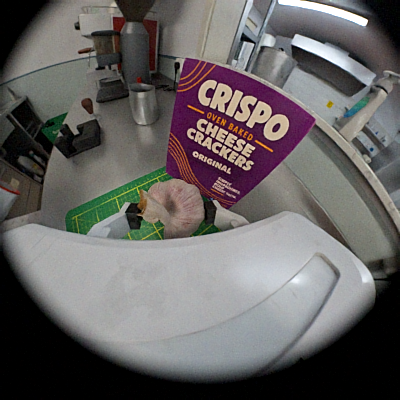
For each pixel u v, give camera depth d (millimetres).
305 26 878
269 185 288
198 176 179
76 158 187
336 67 1158
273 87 207
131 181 202
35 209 333
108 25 244
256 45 513
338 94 1405
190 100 118
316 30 798
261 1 801
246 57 2040
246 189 154
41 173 538
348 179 144
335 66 1164
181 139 155
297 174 259
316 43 966
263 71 389
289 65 324
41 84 394
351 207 140
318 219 214
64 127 167
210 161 152
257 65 399
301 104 174
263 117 97
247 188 153
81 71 673
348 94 1202
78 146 185
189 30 321
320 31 757
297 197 262
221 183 166
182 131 147
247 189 154
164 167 245
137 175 217
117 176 200
